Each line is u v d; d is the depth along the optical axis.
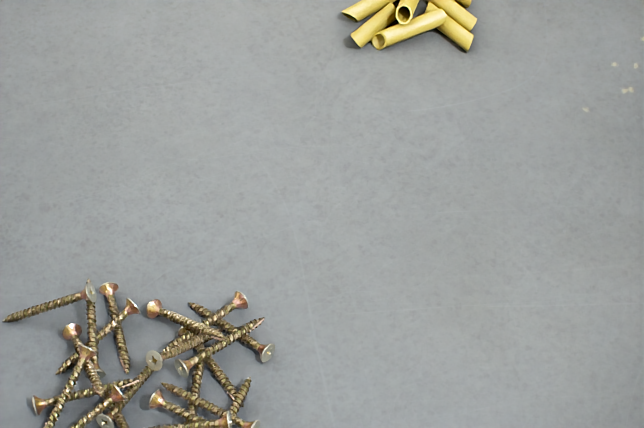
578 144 0.770
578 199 0.745
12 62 0.806
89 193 0.744
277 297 0.703
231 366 0.677
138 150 0.764
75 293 0.680
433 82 0.798
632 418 0.660
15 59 0.808
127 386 0.658
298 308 0.699
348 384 0.671
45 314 0.695
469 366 0.678
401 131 0.774
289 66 0.805
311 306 0.700
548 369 0.677
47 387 0.668
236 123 0.777
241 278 0.710
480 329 0.692
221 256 0.719
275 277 0.711
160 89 0.793
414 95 0.792
